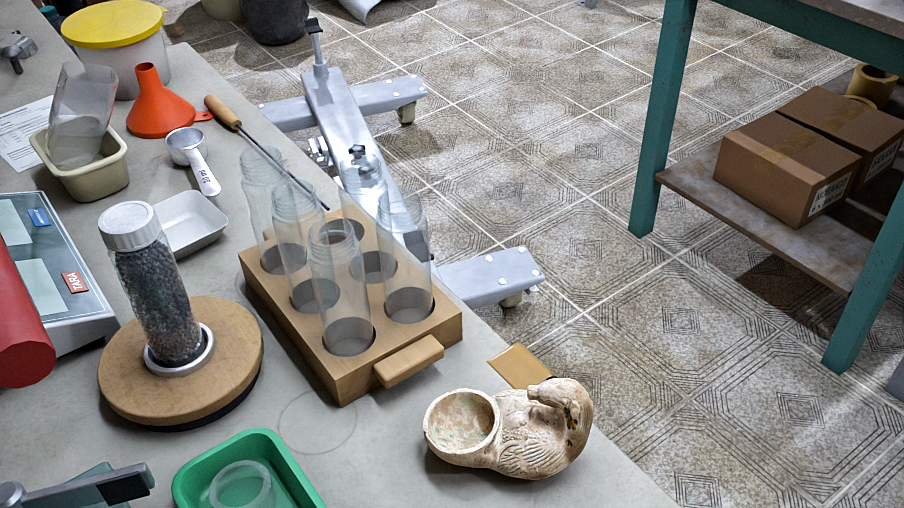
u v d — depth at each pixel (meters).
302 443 0.624
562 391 0.555
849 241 1.742
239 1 2.886
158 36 1.018
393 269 0.746
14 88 1.281
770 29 2.985
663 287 1.957
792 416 1.659
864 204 1.838
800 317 1.871
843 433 1.625
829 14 1.411
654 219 2.086
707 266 2.010
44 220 0.786
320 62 2.373
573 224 2.149
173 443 0.627
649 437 1.627
